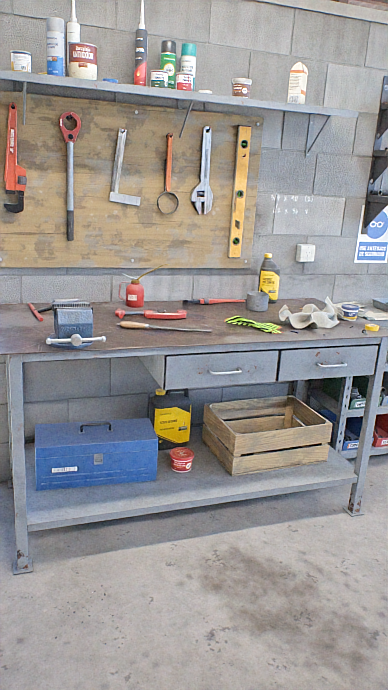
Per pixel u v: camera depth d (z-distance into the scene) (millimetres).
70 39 2145
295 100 2406
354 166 2803
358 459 2529
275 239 2779
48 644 1788
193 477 2440
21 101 2205
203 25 2364
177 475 2448
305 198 2764
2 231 2326
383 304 2928
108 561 2182
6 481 2683
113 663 1734
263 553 2287
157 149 2436
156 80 2215
